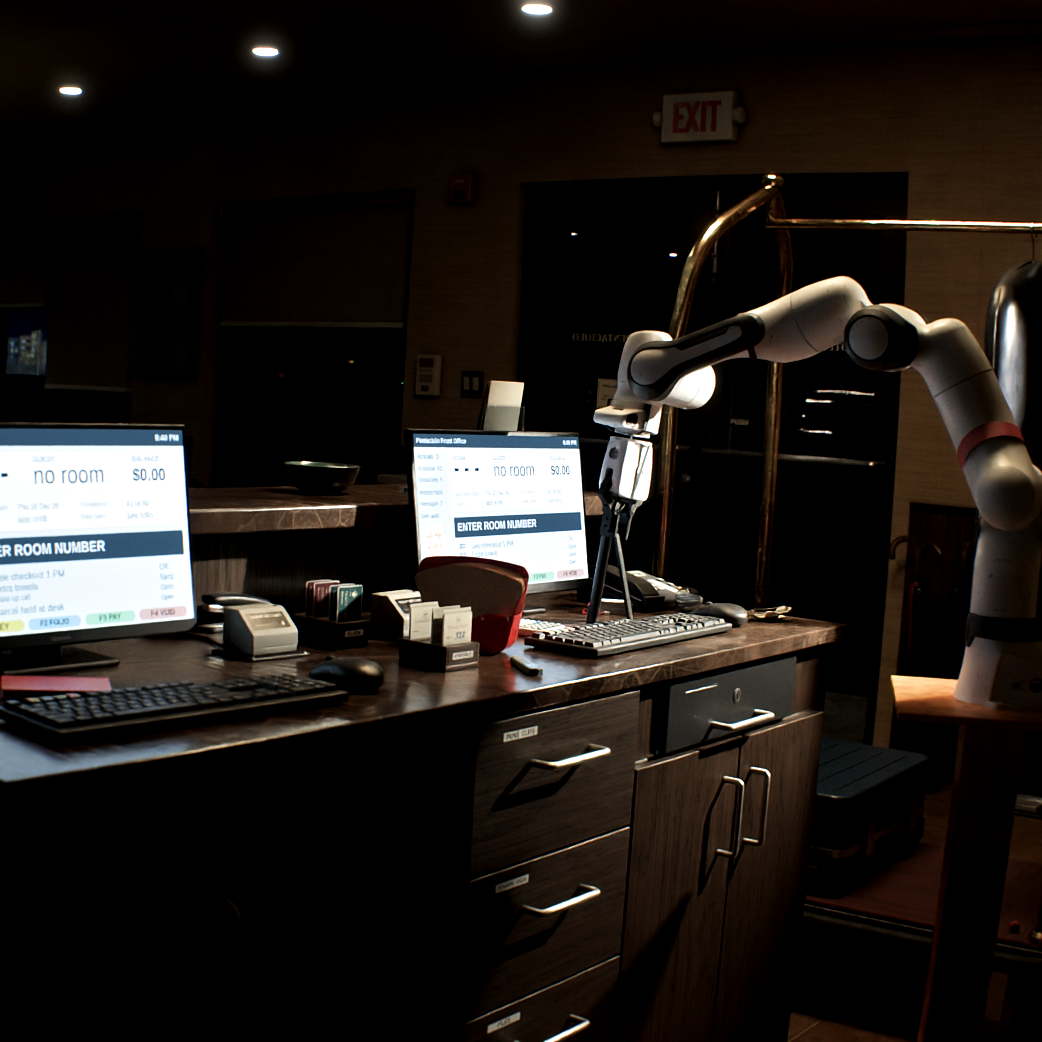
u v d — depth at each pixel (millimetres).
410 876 2067
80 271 8514
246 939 2286
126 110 7894
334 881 1983
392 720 1843
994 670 2301
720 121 5757
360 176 7001
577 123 6235
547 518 2830
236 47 6316
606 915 2289
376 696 1952
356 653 2261
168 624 2108
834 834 3146
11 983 1444
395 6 5538
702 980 2563
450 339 6686
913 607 5107
